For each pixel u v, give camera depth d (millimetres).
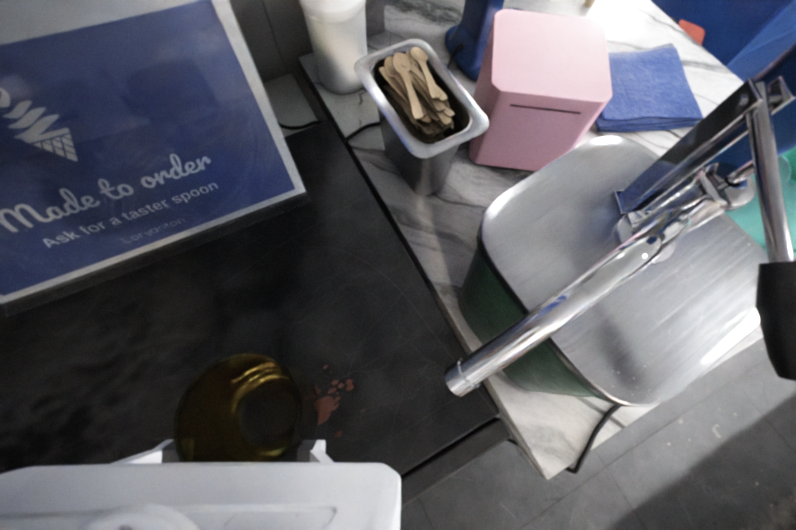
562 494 1227
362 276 353
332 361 324
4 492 173
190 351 323
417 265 554
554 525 1195
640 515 1214
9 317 330
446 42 677
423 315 341
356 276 353
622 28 725
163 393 310
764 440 1309
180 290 343
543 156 556
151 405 307
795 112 278
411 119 455
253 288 346
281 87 679
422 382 320
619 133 631
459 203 572
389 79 456
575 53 479
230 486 175
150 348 323
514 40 485
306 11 520
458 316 508
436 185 548
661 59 667
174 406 307
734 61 1379
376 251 363
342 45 554
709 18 1359
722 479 1260
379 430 305
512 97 460
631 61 667
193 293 342
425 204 569
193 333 329
